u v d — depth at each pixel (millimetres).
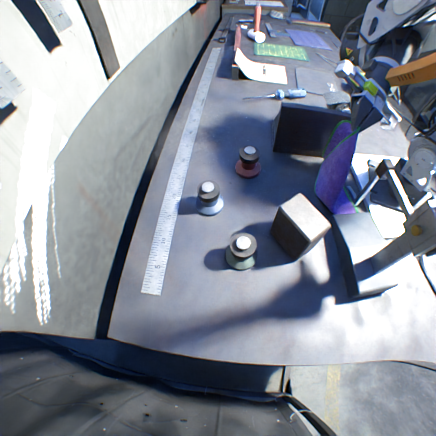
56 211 288
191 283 383
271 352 321
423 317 320
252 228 430
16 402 405
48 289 270
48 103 192
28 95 165
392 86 295
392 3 244
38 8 162
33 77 165
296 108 412
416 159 338
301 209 343
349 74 296
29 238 236
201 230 432
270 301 363
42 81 176
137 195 566
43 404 414
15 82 135
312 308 352
